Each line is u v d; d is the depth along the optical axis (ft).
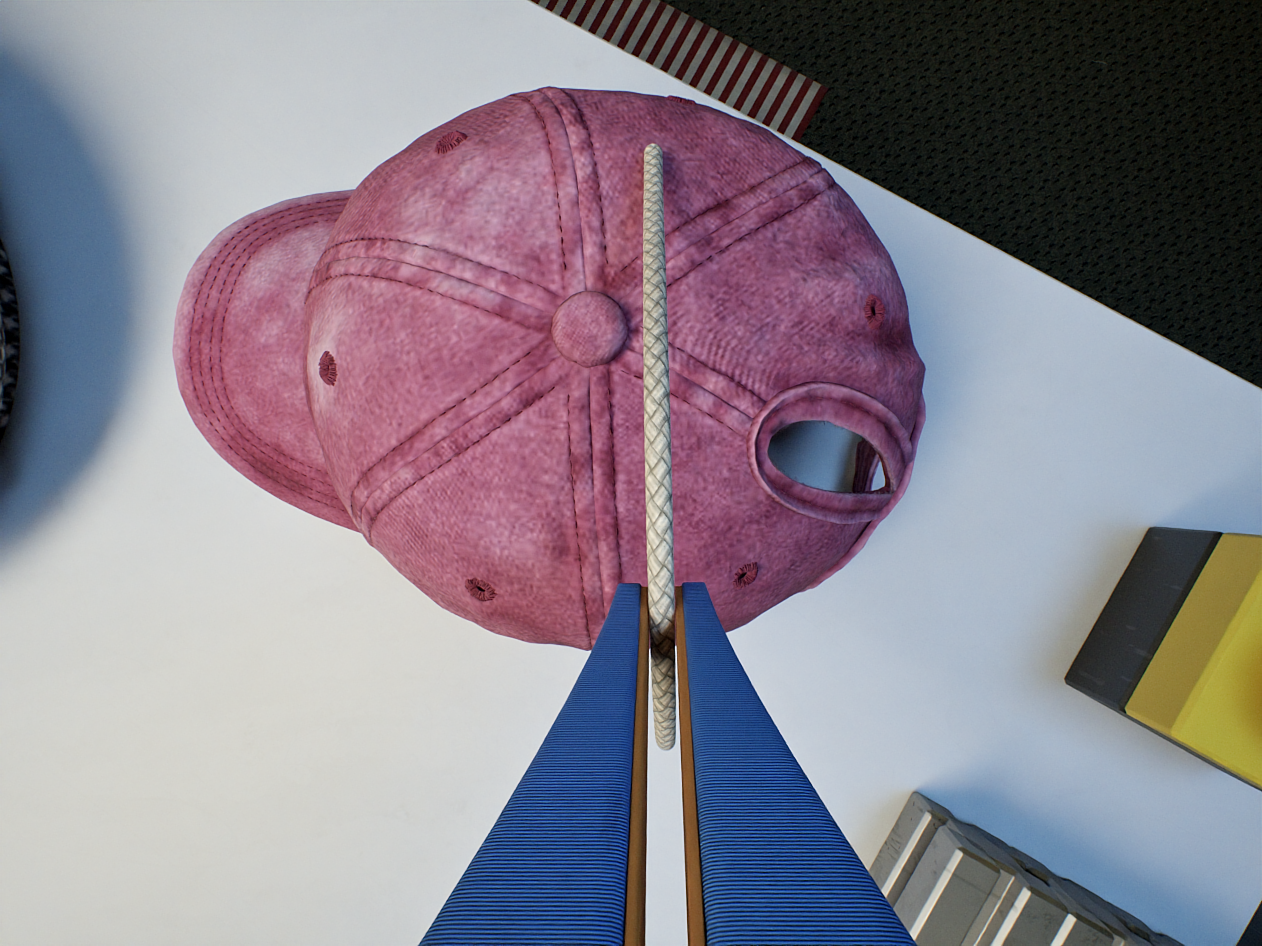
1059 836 0.799
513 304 0.454
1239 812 0.791
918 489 0.813
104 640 0.849
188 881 0.839
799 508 0.517
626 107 0.507
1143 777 0.796
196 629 0.845
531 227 0.460
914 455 0.619
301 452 0.751
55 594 0.853
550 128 0.484
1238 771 0.625
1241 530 0.797
